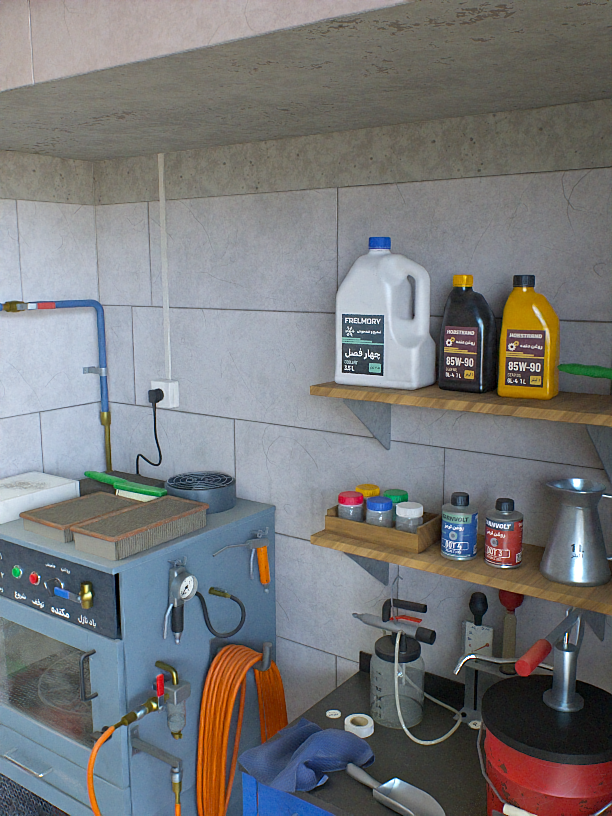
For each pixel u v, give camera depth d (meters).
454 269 1.707
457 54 1.170
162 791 1.833
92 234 2.341
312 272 1.922
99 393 2.419
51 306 2.122
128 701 1.718
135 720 1.650
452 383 1.600
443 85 1.368
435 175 1.702
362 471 1.917
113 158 2.244
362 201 1.814
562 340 1.594
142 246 2.244
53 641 2.322
